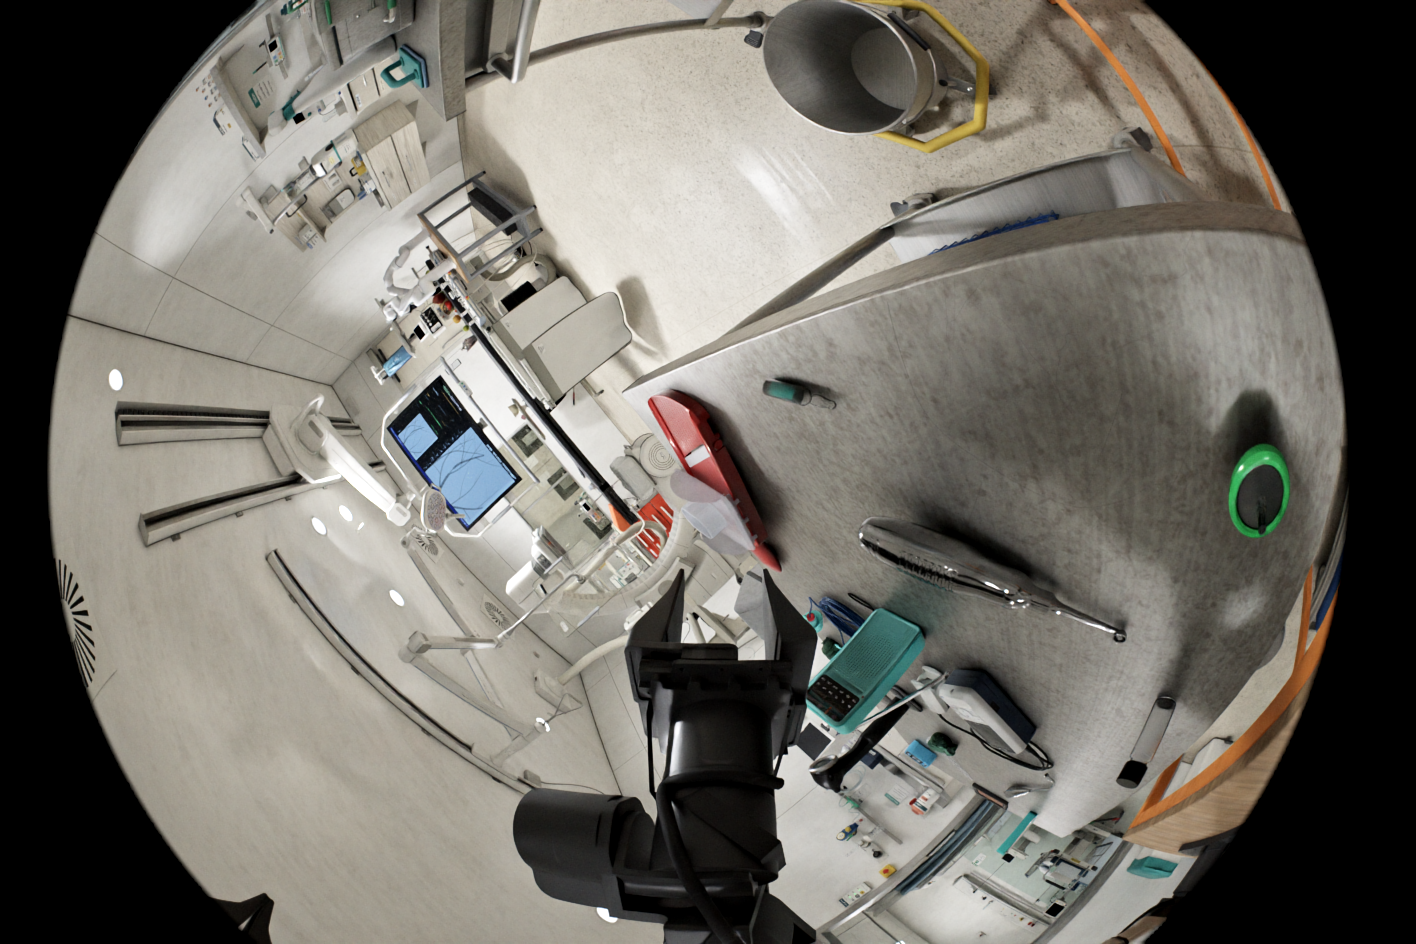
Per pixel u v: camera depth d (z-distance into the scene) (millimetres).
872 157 771
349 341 3796
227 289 1137
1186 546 60
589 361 2863
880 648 327
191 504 797
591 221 2139
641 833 141
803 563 456
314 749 915
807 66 480
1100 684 133
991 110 415
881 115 521
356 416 4417
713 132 1054
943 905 2243
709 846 115
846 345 172
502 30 245
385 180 1735
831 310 163
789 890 1642
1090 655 135
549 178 2044
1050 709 198
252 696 731
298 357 2893
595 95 1183
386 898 468
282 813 393
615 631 6109
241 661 792
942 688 297
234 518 1267
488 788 1937
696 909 101
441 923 551
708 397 335
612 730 4317
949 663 313
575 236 2451
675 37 734
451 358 4930
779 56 444
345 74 181
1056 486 117
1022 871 1873
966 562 176
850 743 2283
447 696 2513
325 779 825
